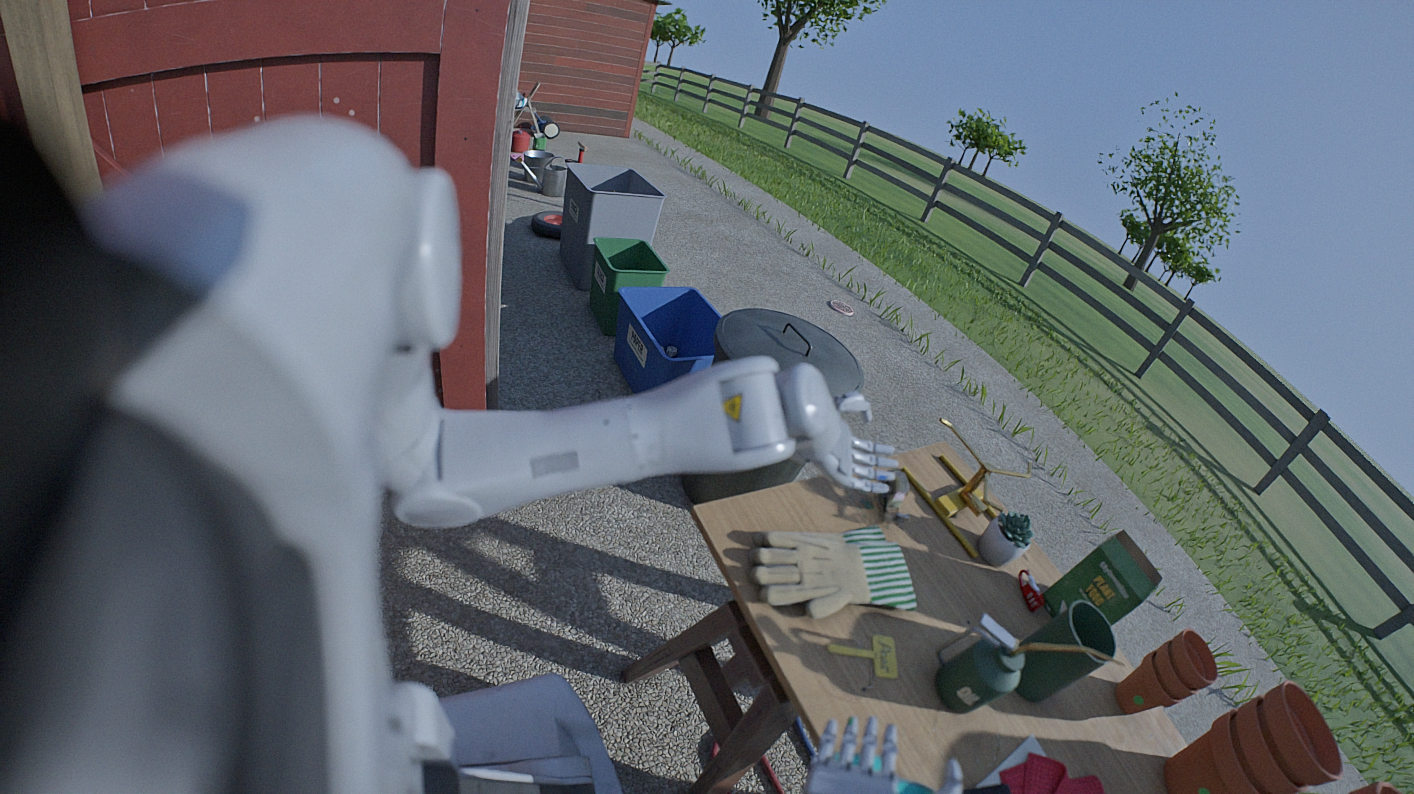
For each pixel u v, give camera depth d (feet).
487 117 3.174
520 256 9.446
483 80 2.975
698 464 1.382
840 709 1.575
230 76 2.176
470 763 2.037
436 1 2.460
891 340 10.326
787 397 1.506
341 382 0.291
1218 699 3.826
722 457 1.359
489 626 3.816
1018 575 2.242
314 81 2.511
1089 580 1.870
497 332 4.699
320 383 0.261
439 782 1.001
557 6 17.152
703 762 3.262
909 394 8.595
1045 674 1.563
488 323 4.589
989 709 1.609
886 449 2.092
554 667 3.675
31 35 1.018
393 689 0.814
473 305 4.200
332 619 0.353
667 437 1.365
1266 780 0.757
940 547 2.352
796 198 19.865
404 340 0.697
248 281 0.218
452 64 2.806
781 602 1.873
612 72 20.185
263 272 0.232
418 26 2.528
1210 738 1.102
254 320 0.213
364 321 0.343
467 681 3.384
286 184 0.287
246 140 0.313
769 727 1.912
